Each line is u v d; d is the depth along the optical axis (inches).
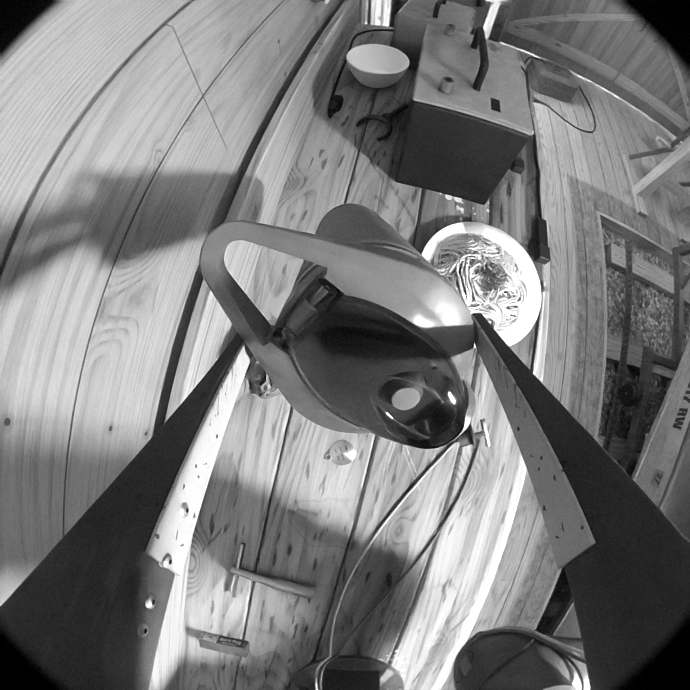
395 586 16.28
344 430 4.71
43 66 3.72
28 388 6.57
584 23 49.08
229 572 16.72
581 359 53.71
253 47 12.65
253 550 17.01
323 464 17.93
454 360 4.01
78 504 8.87
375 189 20.91
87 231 7.83
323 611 16.20
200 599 16.29
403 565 16.71
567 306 55.58
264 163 16.52
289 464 17.96
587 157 62.73
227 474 17.87
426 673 14.90
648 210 60.16
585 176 61.47
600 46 53.88
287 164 20.25
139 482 2.18
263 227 3.18
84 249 7.93
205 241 3.25
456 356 3.99
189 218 13.58
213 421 3.01
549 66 59.57
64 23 3.41
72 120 5.58
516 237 20.19
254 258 19.34
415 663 15.15
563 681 4.61
